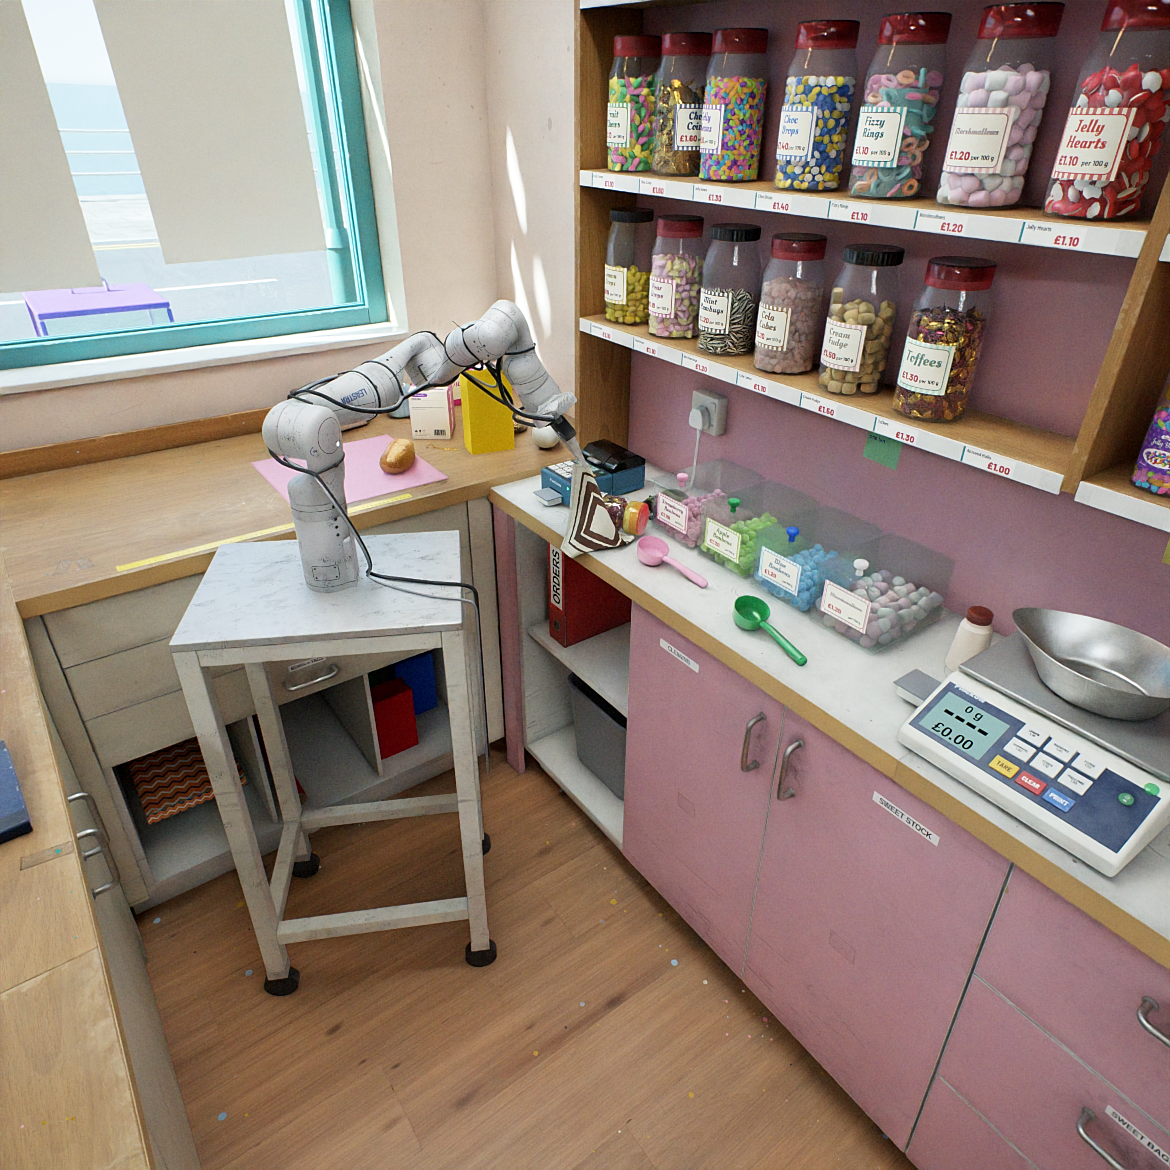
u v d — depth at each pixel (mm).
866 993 1398
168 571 1596
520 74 2096
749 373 1534
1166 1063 989
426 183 2240
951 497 1444
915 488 1497
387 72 2073
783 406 1693
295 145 2164
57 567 1568
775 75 1486
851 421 1374
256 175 2139
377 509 1810
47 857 979
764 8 1467
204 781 2066
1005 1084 1205
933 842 1176
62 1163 706
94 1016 813
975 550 1436
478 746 2440
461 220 2340
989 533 1406
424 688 2413
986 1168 1290
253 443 2140
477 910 1758
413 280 2328
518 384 1489
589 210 1808
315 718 2420
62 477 1931
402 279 2313
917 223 1184
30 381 1897
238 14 1984
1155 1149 1037
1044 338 1243
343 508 1420
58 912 914
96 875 1346
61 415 1961
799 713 1305
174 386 2077
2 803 1030
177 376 2072
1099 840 995
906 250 1379
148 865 1883
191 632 1352
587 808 2125
